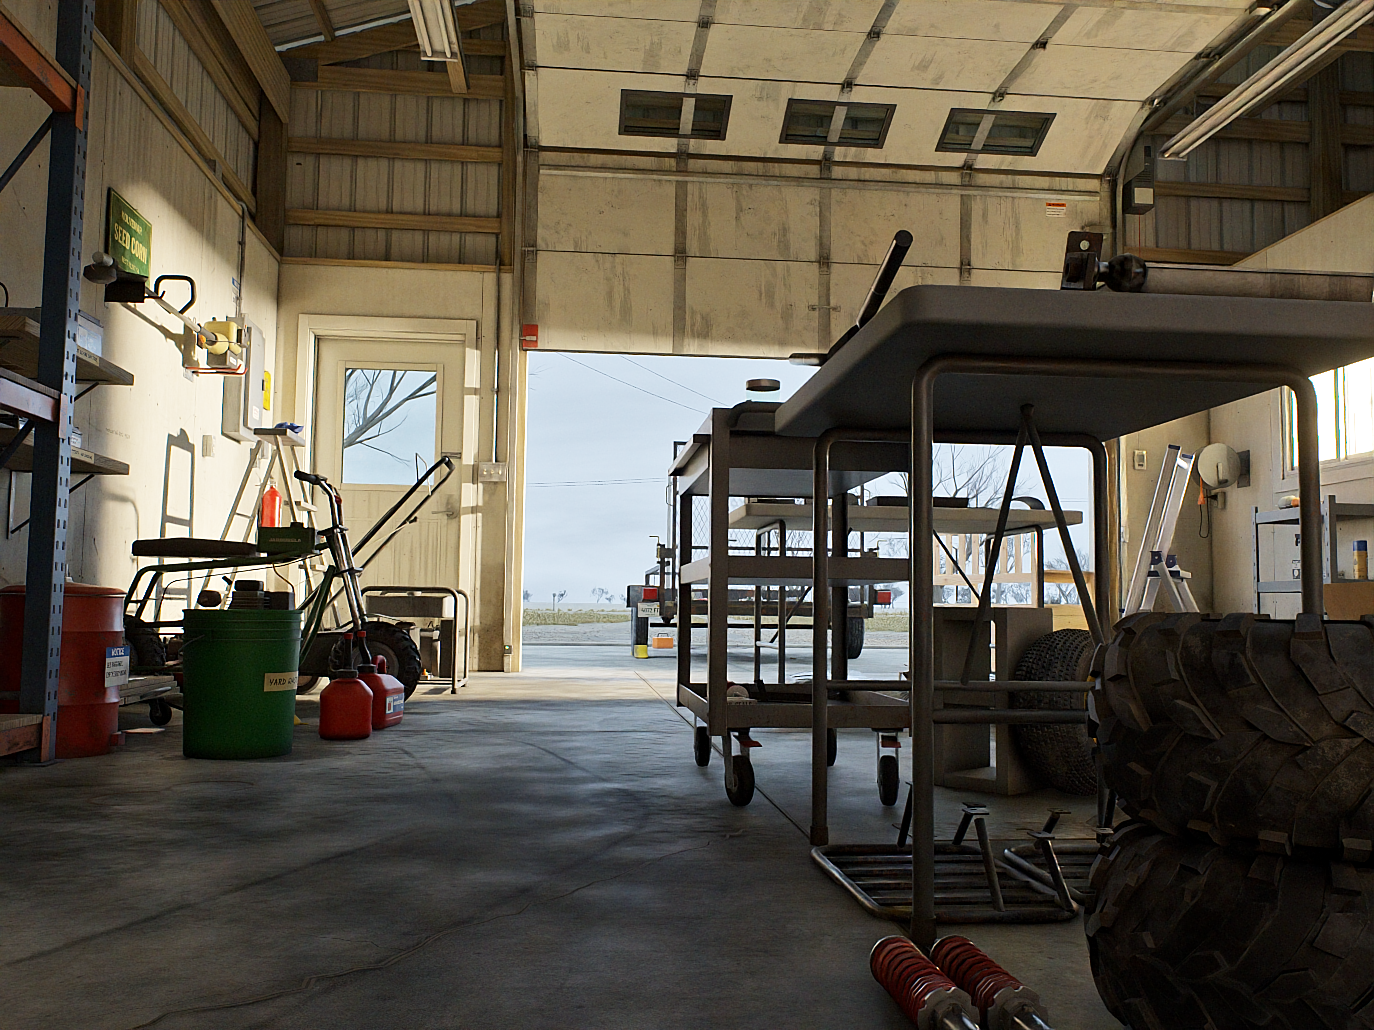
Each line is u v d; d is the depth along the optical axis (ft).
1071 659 8.020
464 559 23.448
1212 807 3.130
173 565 13.543
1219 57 21.111
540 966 4.161
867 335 4.783
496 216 24.719
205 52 20.284
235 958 4.208
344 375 24.064
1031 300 4.283
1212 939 3.074
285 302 23.539
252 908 4.903
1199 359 4.781
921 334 4.415
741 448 7.827
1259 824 3.060
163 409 17.116
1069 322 4.293
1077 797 8.193
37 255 13.015
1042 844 5.101
